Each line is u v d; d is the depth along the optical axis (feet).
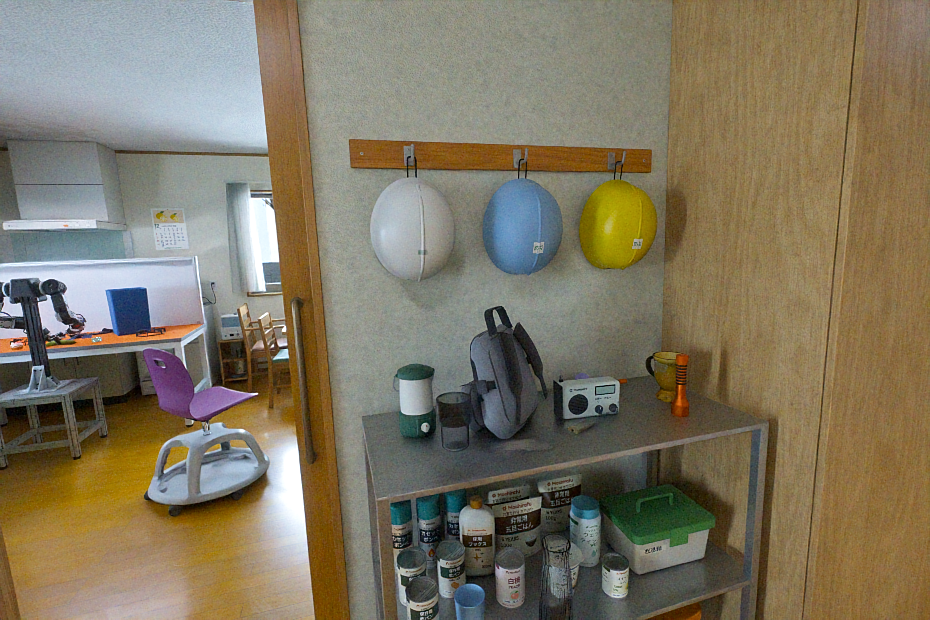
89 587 6.005
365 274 3.871
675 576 3.817
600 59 4.254
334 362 3.894
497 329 3.591
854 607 3.691
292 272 3.835
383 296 3.943
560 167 4.225
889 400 3.459
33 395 9.540
